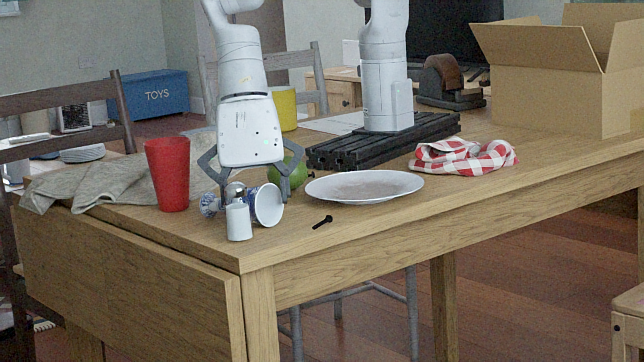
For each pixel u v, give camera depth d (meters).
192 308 1.418
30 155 2.382
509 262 3.479
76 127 6.783
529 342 2.796
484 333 2.881
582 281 3.243
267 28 7.367
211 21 1.490
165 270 1.464
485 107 2.341
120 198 1.678
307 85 5.336
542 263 3.444
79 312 1.781
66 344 3.032
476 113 2.272
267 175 1.669
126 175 1.740
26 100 2.381
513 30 1.962
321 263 1.495
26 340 2.398
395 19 1.856
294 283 1.467
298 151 1.488
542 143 1.906
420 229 1.618
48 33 6.831
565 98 1.956
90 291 1.719
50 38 6.845
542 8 4.494
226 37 1.478
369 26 1.852
